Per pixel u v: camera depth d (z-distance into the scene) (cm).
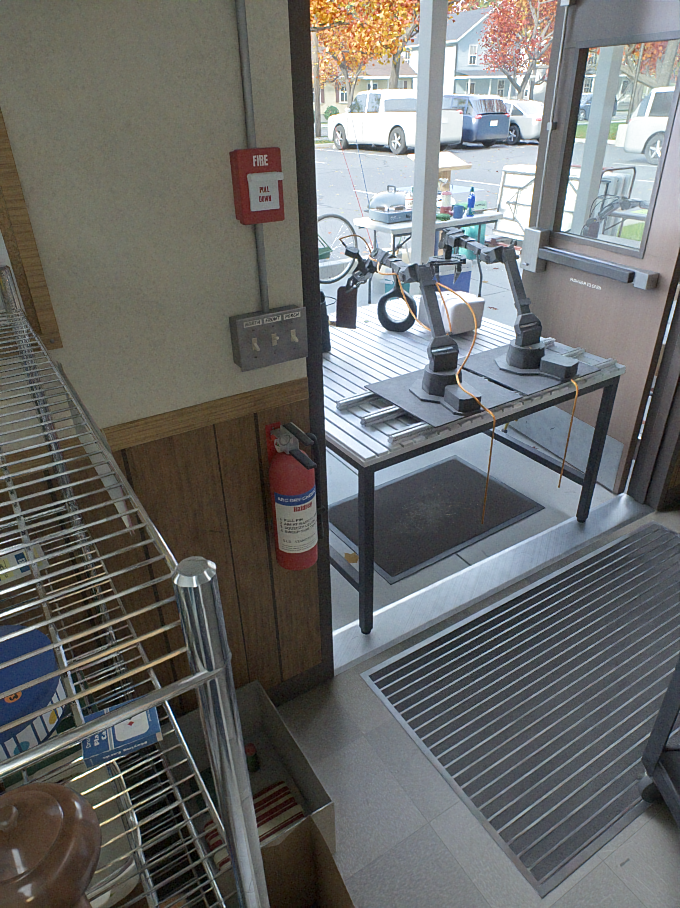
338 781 171.2
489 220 534.9
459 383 195.2
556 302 294.5
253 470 148.7
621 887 146.9
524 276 310.4
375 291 596.2
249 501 152.1
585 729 183.3
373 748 179.6
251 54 109.6
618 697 192.8
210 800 70.5
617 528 267.3
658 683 197.0
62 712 80.2
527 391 207.2
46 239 105.0
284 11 109.5
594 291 272.2
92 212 106.9
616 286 260.9
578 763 174.1
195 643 35.3
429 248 396.6
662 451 266.9
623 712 188.1
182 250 117.8
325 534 171.3
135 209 110.4
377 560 251.7
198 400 133.1
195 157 112.0
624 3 228.3
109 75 99.8
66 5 93.2
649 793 162.6
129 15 97.8
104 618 137.1
